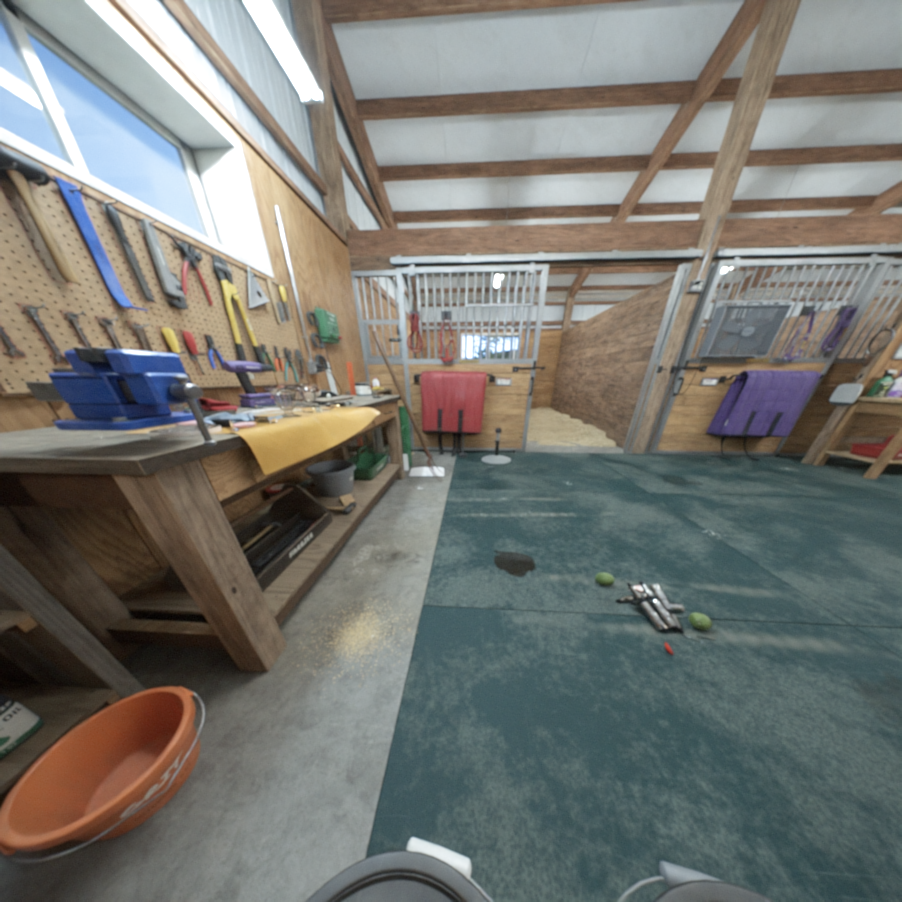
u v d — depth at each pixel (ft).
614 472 8.272
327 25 6.803
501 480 7.622
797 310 18.119
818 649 2.872
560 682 2.560
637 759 2.043
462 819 1.765
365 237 7.921
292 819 1.765
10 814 1.473
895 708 2.359
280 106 5.977
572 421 15.027
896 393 7.645
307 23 6.144
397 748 2.103
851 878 1.557
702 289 7.818
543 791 1.884
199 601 2.191
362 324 8.926
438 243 7.886
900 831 1.719
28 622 1.795
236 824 1.745
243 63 5.020
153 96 3.478
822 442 8.724
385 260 8.084
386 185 11.244
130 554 3.072
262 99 5.479
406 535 4.952
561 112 8.730
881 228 7.204
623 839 1.688
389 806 1.818
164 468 1.601
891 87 7.769
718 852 1.642
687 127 8.483
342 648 2.881
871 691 2.487
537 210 12.156
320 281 6.657
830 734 2.187
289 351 5.435
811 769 1.991
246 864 1.601
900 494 6.709
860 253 7.340
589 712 2.330
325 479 5.099
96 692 2.197
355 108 8.448
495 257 7.716
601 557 4.347
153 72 3.205
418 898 0.985
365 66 7.742
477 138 9.495
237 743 2.132
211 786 1.907
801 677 2.603
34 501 1.908
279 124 5.961
